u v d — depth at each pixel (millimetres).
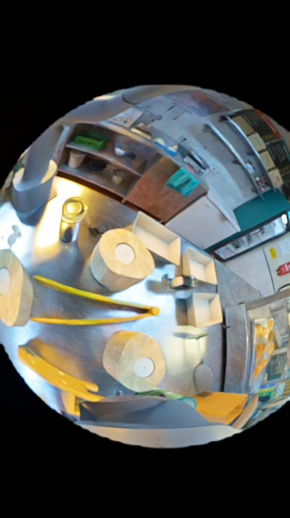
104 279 232
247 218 1973
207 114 673
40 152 67
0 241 89
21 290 92
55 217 216
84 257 247
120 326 248
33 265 161
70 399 66
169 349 299
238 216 2136
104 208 318
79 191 276
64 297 193
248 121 598
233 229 1937
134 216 382
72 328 183
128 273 219
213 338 427
